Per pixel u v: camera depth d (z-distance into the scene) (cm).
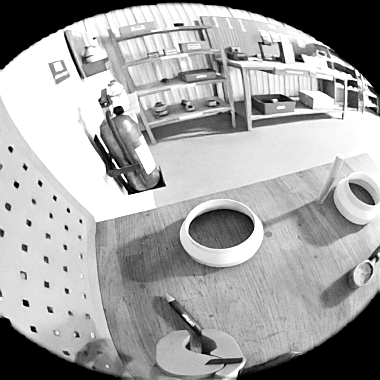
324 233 29.7
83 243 30.8
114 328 24.4
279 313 22.2
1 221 14.7
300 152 169.7
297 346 15.5
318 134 185.4
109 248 36.1
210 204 34.0
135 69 175.6
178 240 35.1
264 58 164.2
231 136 202.9
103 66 62.7
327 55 132.9
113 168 75.9
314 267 26.1
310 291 23.3
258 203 37.3
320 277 24.4
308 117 213.3
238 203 32.2
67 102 51.0
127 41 140.2
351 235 27.5
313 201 34.8
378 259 19.7
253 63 136.1
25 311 11.0
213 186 159.6
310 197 35.6
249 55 169.7
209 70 172.3
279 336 18.8
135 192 84.3
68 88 53.2
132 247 35.5
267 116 191.3
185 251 33.3
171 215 39.1
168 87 163.9
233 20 117.5
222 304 25.7
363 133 177.3
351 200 28.6
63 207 28.9
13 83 21.3
